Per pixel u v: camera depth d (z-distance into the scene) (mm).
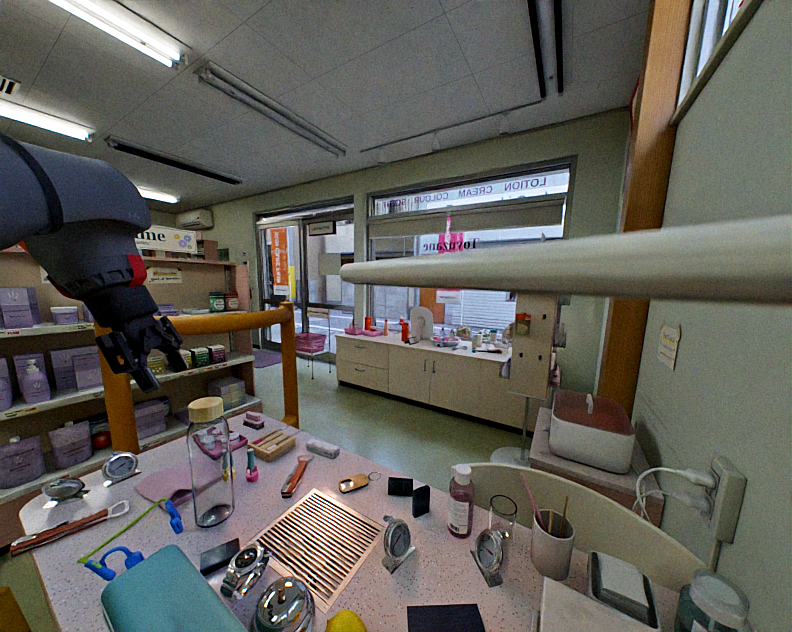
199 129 2441
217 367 1869
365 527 528
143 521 527
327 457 729
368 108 2091
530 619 386
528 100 1961
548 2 1231
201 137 2580
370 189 3209
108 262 399
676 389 725
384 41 1503
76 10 1300
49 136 2624
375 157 2920
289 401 1620
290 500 585
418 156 2848
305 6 1320
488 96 1928
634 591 383
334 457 720
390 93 1919
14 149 283
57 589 410
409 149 2726
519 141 2380
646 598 376
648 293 86
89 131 2467
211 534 504
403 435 2177
